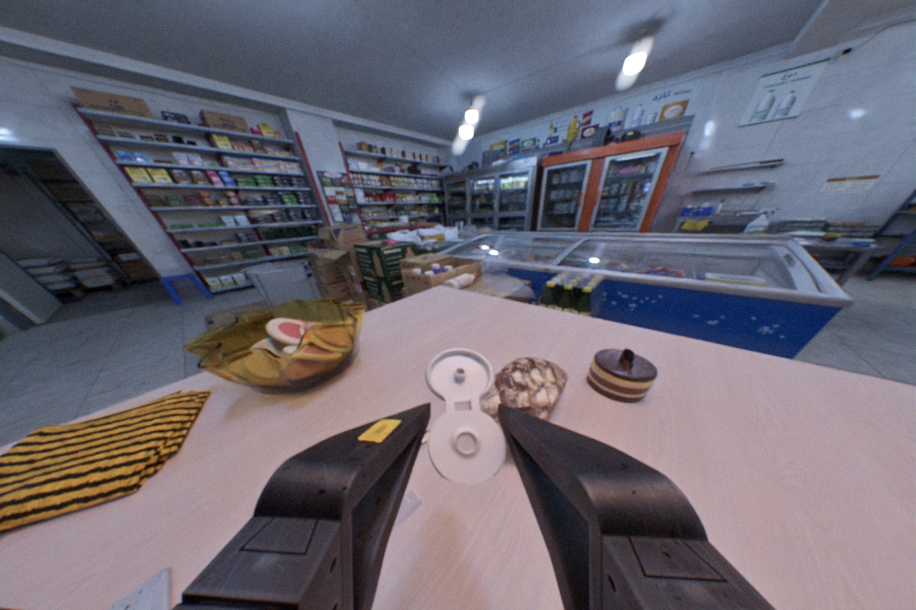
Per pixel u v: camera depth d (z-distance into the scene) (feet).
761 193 9.444
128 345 6.210
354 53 7.149
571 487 0.172
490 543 0.727
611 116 11.207
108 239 12.015
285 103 9.601
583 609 0.172
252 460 1.022
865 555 0.661
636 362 1.219
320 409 1.277
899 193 7.696
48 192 11.291
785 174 8.897
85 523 0.834
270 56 7.076
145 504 0.881
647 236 4.718
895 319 5.413
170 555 0.740
